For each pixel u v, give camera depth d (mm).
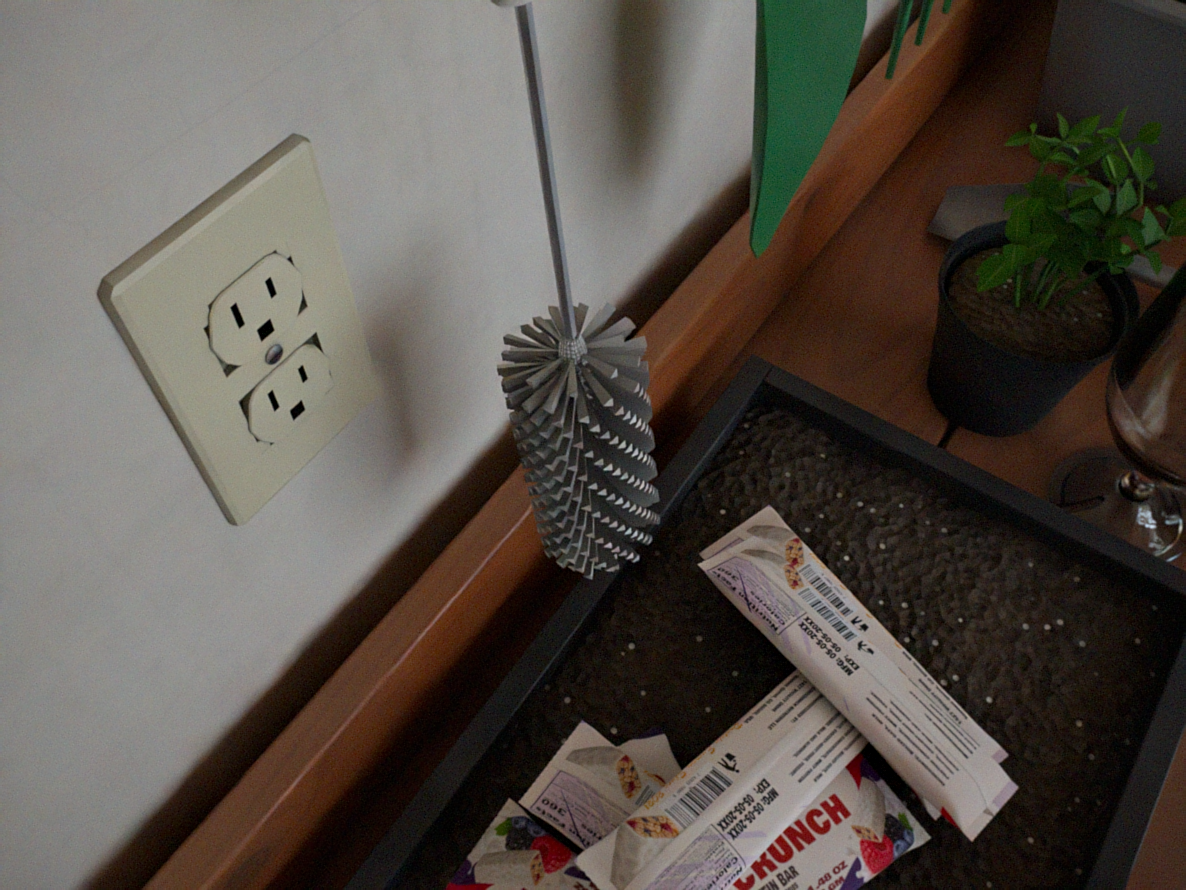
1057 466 573
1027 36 792
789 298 642
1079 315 534
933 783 399
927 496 517
